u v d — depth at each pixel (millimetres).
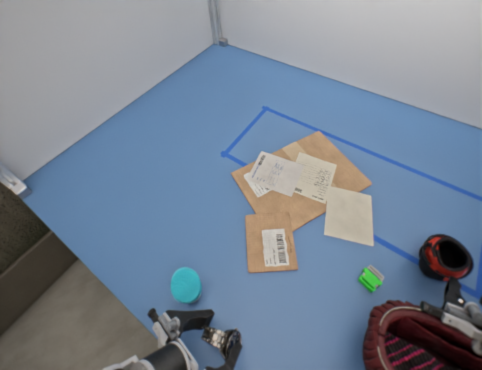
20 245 1061
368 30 814
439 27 708
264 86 983
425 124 826
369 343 386
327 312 515
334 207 653
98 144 827
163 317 429
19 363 1066
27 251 1092
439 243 531
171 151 797
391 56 823
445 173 708
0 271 1034
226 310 524
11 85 641
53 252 1187
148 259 594
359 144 784
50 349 1091
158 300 540
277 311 520
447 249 576
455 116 825
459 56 722
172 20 961
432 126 819
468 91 762
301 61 1024
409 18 734
